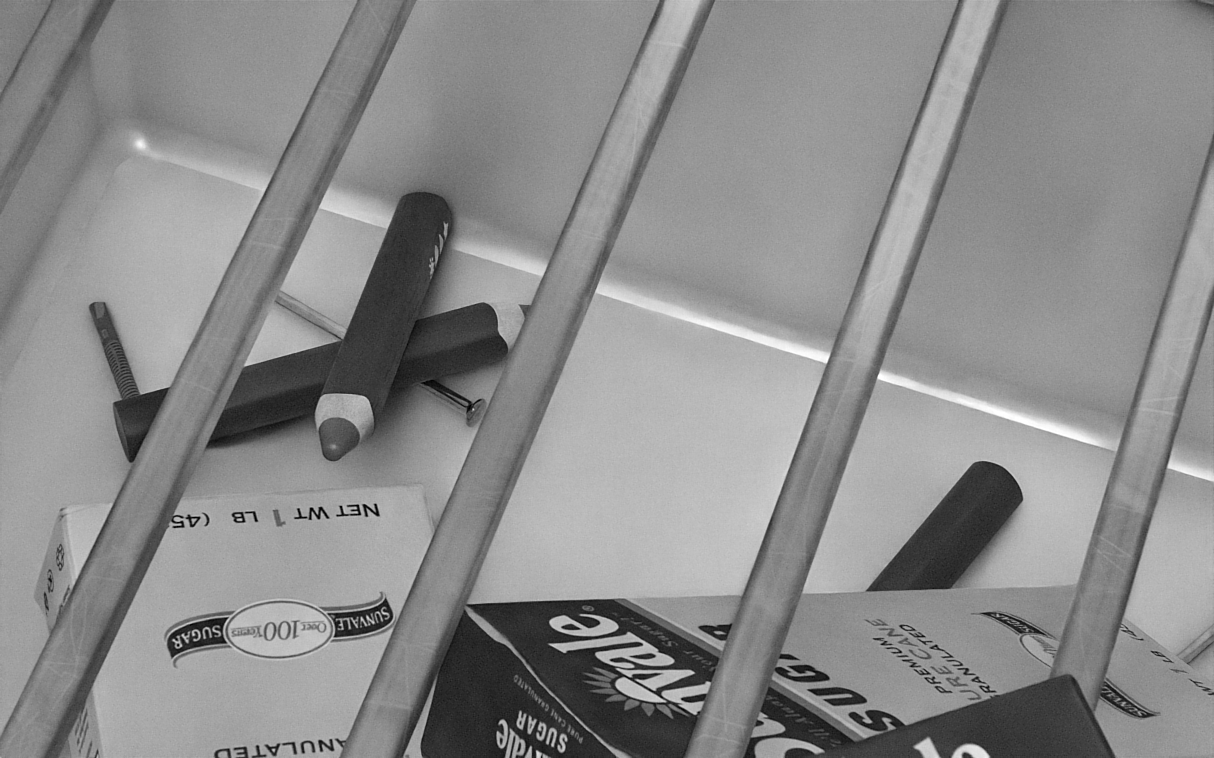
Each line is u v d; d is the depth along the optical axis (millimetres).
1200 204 711
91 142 925
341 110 712
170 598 801
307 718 791
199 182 930
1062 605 825
